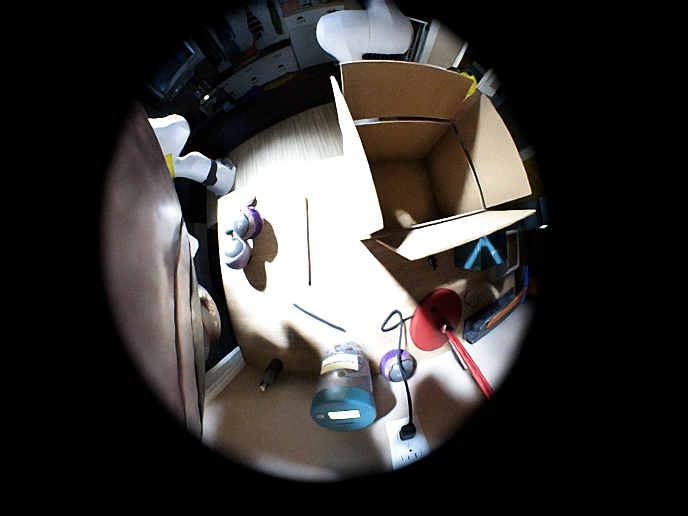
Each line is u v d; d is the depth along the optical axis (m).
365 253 0.276
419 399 0.133
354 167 0.135
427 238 0.089
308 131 0.490
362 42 0.138
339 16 0.091
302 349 0.283
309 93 1.216
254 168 0.522
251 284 0.318
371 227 0.107
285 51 0.949
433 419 0.077
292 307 0.295
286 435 0.108
